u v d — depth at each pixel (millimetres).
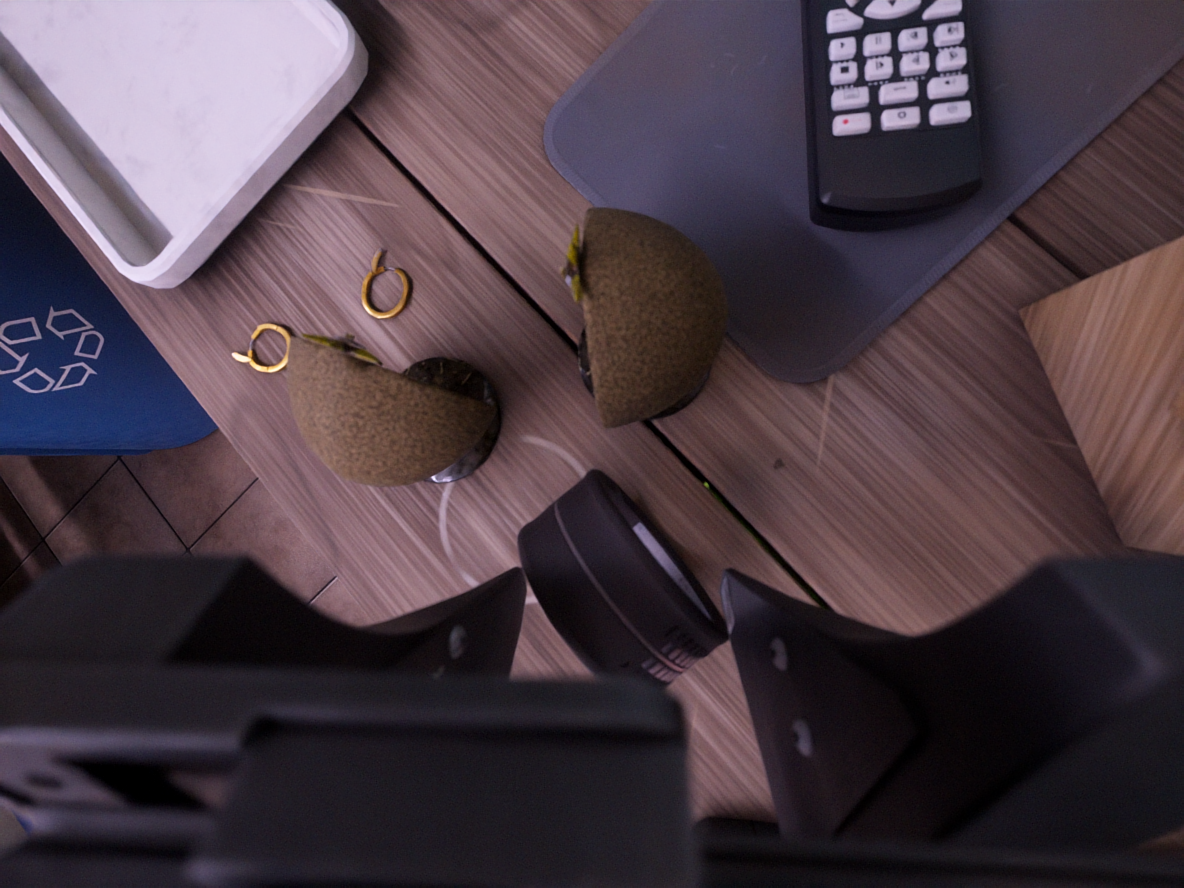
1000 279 180
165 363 924
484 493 208
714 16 199
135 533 1181
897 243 184
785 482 189
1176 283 126
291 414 225
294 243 228
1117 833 50
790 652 95
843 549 184
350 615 1080
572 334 205
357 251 223
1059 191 178
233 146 232
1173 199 172
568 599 133
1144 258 131
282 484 224
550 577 137
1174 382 135
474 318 212
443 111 219
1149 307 134
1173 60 172
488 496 208
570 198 208
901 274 183
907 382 183
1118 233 174
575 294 120
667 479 196
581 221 207
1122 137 175
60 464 1226
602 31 209
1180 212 171
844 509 185
